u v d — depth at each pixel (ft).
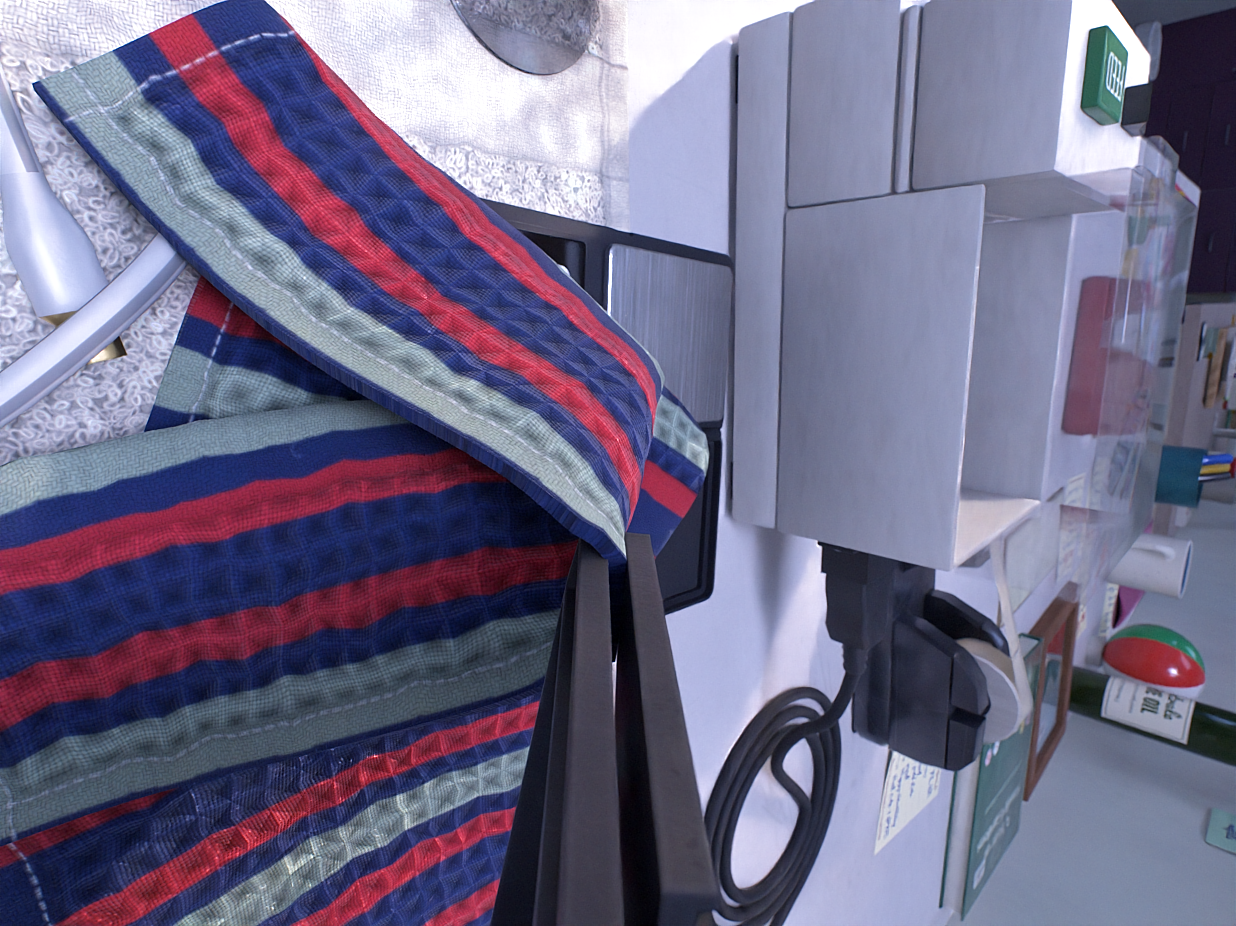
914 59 0.727
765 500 0.954
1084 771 2.928
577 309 0.511
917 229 0.751
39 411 0.437
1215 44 12.883
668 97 0.817
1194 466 2.938
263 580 0.456
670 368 0.779
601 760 0.220
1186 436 5.485
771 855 1.272
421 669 0.418
